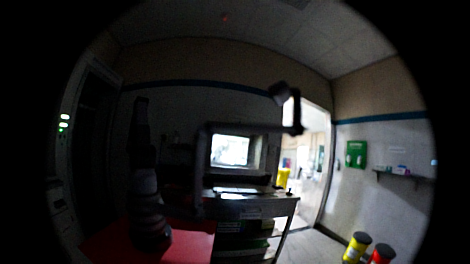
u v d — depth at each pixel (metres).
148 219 0.310
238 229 0.985
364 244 0.666
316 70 1.414
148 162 0.330
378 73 0.544
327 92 1.563
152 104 1.047
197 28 0.804
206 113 1.218
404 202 0.428
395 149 0.598
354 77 0.988
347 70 1.023
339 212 1.453
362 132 1.110
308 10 0.353
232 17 0.659
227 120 1.278
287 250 1.305
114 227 0.315
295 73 1.382
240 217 0.818
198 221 0.326
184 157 1.230
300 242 1.456
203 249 0.406
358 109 1.110
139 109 0.379
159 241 0.330
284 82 0.298
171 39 0.887
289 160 7.784
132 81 0.896
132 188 0.294
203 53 1.069
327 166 1.717
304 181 2.344
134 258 0.231
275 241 1.526
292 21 0.587
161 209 0.316
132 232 0.301
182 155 1.222
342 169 1.520
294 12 0.444
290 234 1.694
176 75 1.057
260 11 0.535
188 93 1.134
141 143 0.330
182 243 0.410
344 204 1.389
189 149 1.116
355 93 1.082
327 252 1.116
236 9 0.529
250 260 0.942
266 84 1.316
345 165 1.451
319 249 1.221
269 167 1.456
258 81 1.289
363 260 0.702
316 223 1.843
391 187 0.644
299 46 0.998
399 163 0.548
